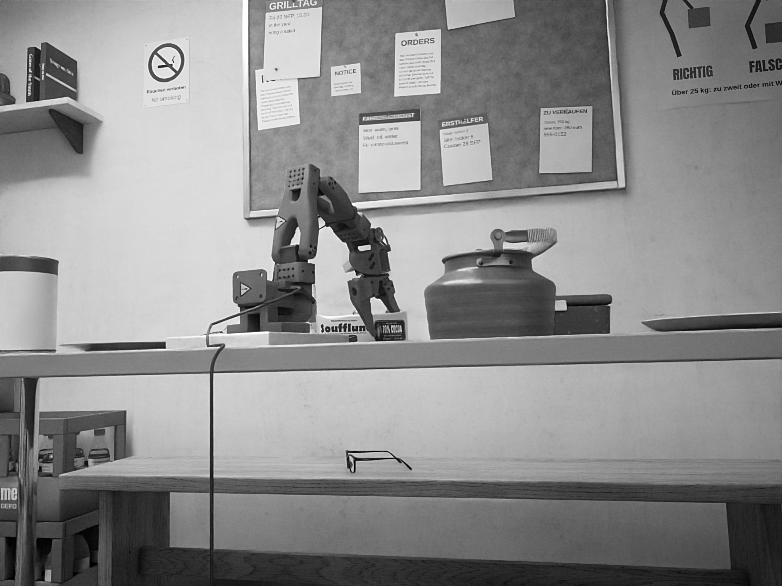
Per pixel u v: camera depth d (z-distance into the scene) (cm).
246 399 210.3
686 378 181.4
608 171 189.9
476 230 198.5
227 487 156.9
